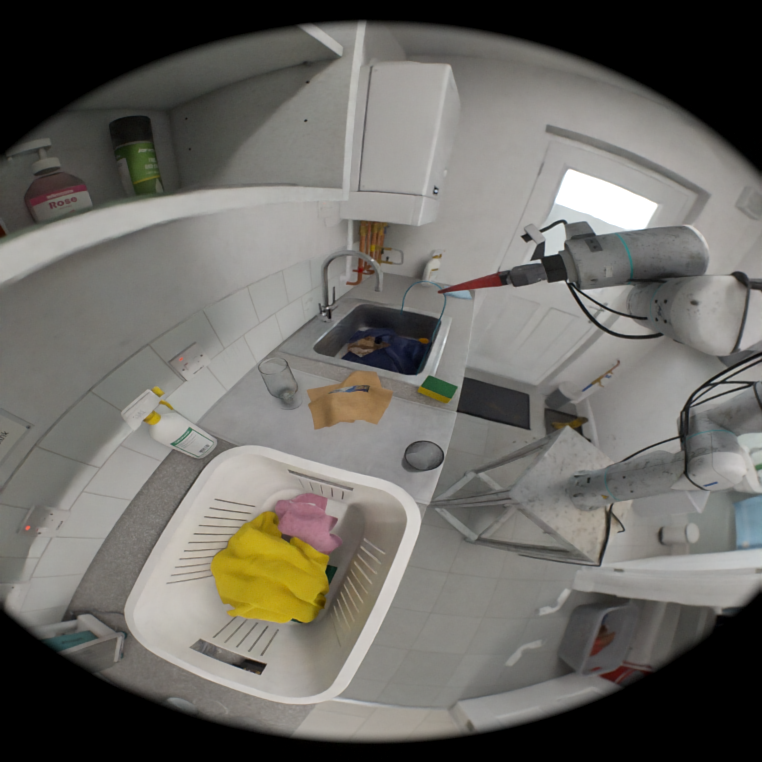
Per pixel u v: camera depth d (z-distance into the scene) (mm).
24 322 137
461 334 918
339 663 112
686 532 650
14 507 113
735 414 169
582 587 662
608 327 1149
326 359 752
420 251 1200
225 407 592
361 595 222
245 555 282
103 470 299
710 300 91
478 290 1306
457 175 743
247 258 483
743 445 596
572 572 797
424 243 1147
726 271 450
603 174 492
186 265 350
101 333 259
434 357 796
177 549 214
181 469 451
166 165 162
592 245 201
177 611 159
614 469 400
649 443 908
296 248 625
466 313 1057
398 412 626
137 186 134
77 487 239
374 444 553
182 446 404
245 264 489
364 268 1018
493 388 1859
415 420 611
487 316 1542
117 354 301
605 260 198
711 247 423
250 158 170
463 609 707
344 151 155
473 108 387
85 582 173
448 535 1048
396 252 1250
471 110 399
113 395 308
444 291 387
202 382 526
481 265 1157
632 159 345
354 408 585
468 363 2005
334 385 672
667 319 147
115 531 299
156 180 145
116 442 328
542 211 814
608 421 1336
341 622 198
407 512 280
